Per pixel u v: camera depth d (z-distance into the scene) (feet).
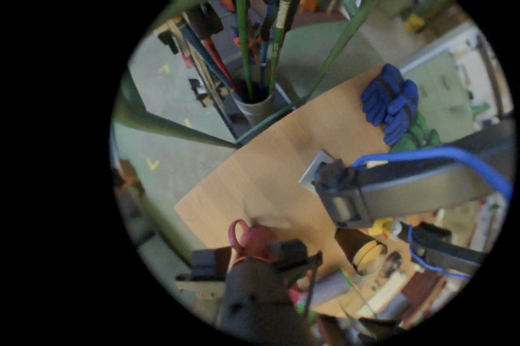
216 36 2.682
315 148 0.912
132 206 1.474
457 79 2.154
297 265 0.375
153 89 1.988
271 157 0.813
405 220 1.179
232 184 0.721
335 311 0.868
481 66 1.680
